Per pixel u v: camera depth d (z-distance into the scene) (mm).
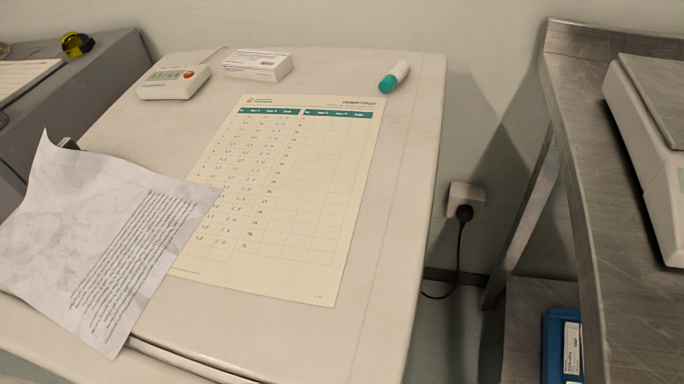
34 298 322
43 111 527
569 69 493
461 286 1198
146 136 487
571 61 510
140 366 275
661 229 276
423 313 1150
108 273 336
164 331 292
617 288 266
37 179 400
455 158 803
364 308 295
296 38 669
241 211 374
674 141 276
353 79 523
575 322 861
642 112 328
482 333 1081
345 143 428
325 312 296
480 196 817
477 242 1014
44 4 708
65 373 273
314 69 553
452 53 616
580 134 395
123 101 568
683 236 252
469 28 571
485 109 687
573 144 384
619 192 332
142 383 265
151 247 352
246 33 682
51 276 337
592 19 489
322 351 274
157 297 315
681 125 290
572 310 844
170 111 522
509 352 842
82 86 597
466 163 806
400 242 334
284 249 339
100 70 631
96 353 283
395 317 287
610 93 406
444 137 767
